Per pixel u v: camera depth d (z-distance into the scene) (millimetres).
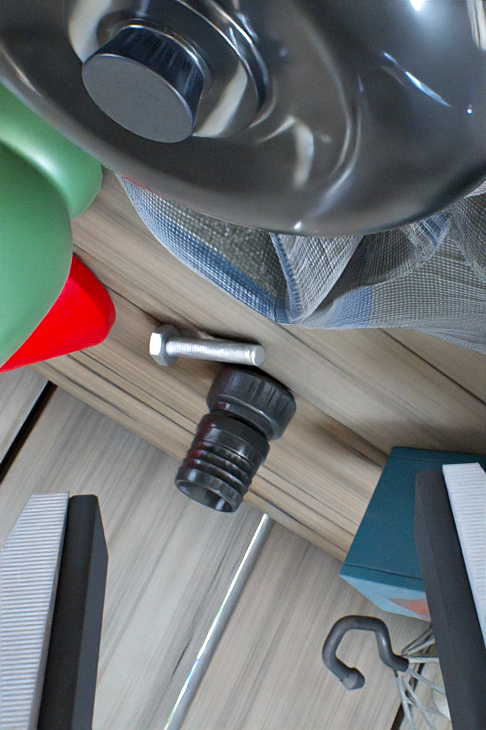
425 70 165
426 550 80
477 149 183
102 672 708
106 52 177
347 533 733
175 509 751
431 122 174
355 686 694
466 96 170
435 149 180
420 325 416
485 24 161
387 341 471
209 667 744
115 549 726
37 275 403
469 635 71
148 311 551
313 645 783
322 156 191
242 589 766
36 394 718
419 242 328
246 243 342
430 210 202
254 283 341
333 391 540
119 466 737
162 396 651
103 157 222
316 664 782
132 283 535
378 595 540
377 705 800
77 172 422
